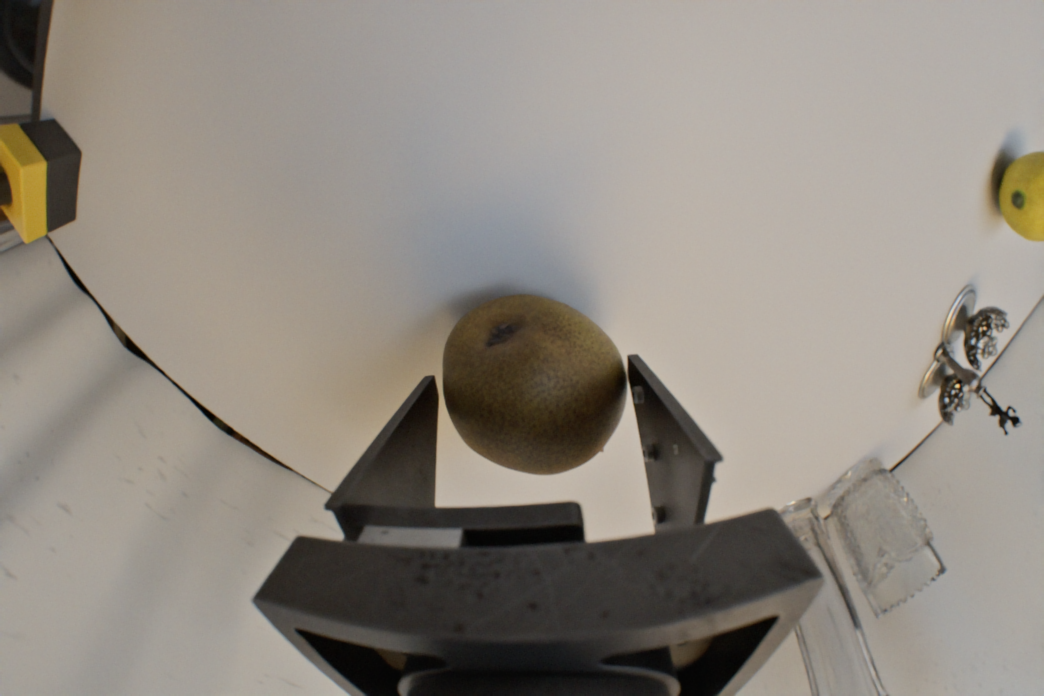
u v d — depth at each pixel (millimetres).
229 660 121
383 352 188
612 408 125
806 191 128
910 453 296
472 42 104
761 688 241
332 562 51
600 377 121
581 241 152
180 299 167
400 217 146
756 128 116
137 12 55
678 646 59
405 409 110
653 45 101
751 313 169
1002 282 125
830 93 97
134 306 168
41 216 80
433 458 126
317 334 182
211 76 96
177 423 203
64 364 125
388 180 136
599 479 251
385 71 109
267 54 96
